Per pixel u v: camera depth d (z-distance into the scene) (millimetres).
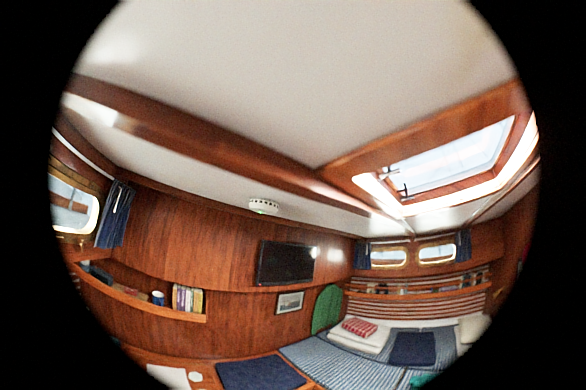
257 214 699
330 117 125
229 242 665
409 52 52
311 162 205
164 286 490
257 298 862
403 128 113
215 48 65
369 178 266
